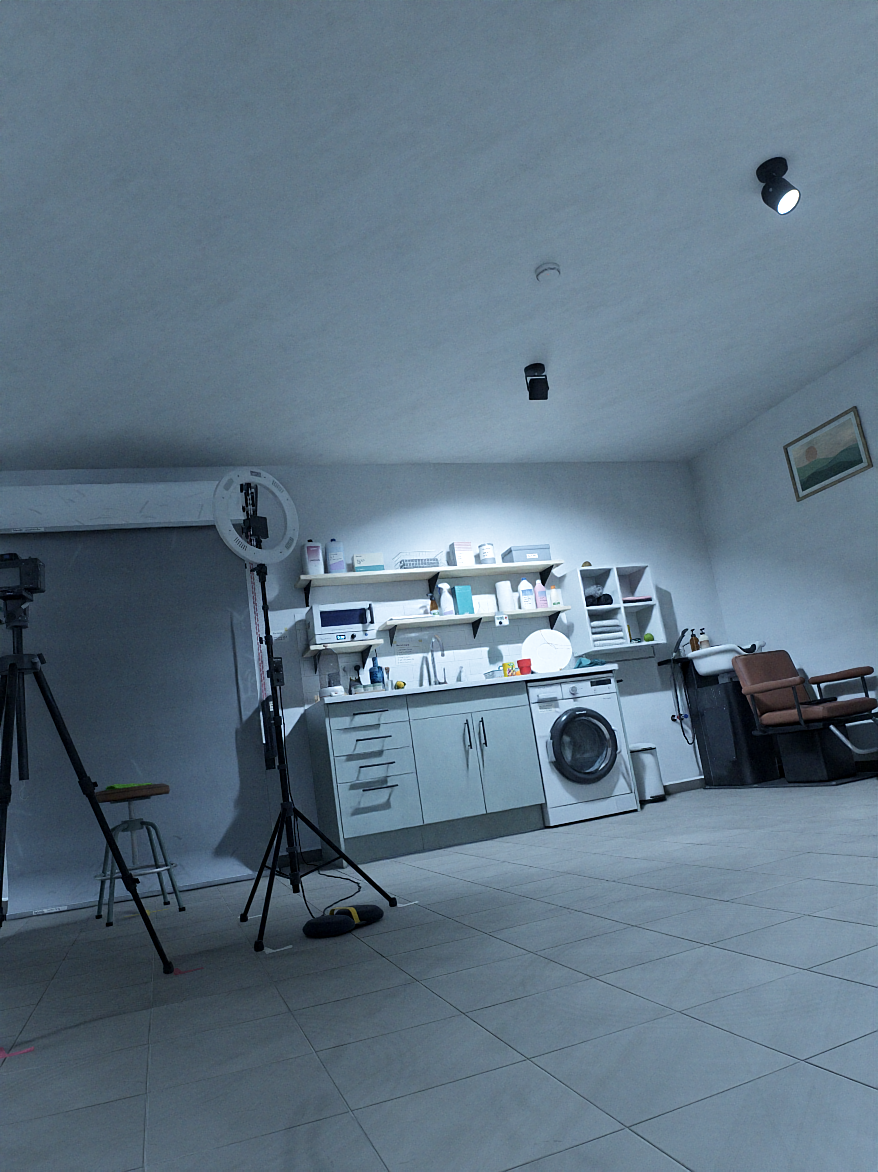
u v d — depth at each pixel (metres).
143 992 2.039
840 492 4.871
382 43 2.174
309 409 4.397
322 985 1.883
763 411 5.405
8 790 1.930
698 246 3.375
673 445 5.831
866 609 4.747
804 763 4.650
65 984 2.237
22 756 2.114
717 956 1.641
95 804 2.208
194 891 3.983
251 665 4.499
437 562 5.148
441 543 5.365
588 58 2.321
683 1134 0.940
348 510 5.204
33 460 4.483
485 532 5.495
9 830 3.902
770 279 3.717
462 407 4.666
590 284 3.560
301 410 4.394
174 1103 1.264
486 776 4.456
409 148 2.590
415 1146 1.015
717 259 3.493
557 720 4.660
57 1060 1.555
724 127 2.680
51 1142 1.160
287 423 4.530
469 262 3.270
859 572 4.778
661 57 2.349
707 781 5.523
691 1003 1.391
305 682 4.831
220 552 4.600
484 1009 1.537
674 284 3.654
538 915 2.313
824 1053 1.093
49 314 3.172
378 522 5.252
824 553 5.026
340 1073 1.308
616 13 2.174
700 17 2.219
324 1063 1.364
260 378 3.971
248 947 2.442
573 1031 1.348
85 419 4.104
